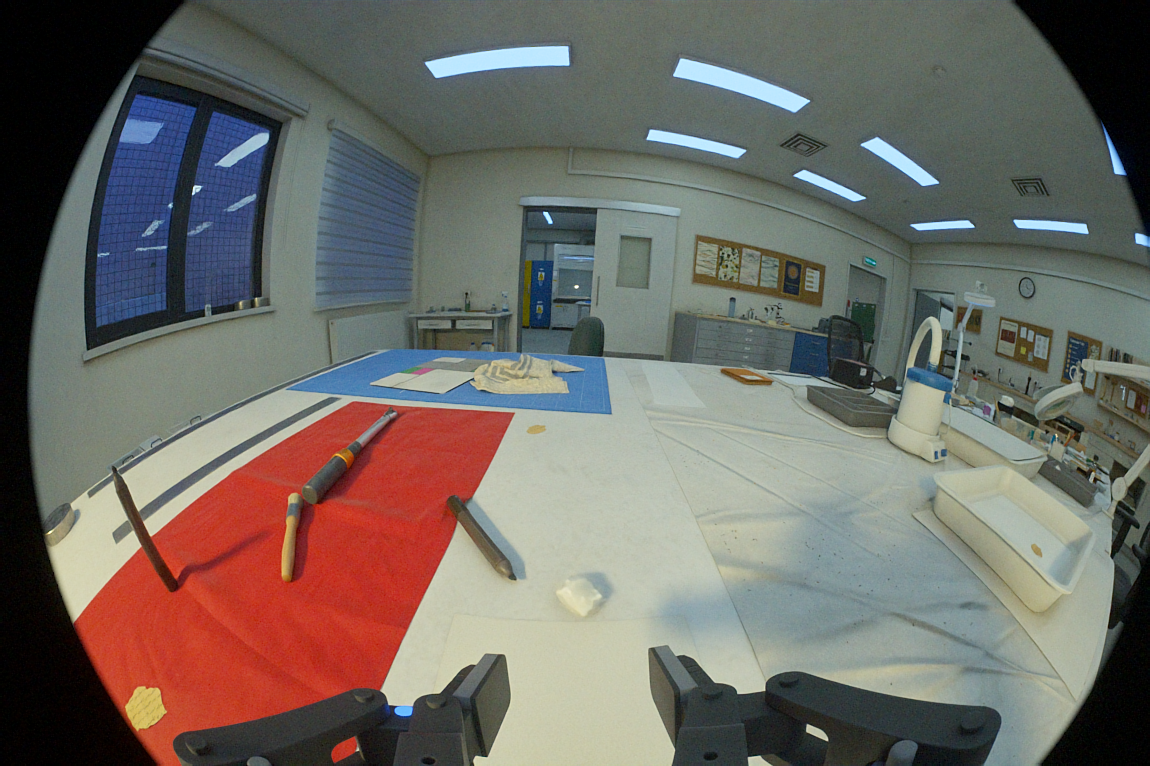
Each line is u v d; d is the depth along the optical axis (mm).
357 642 147
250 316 1316
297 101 967
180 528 135
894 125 1334
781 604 216
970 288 2609
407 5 743
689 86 1887
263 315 1442
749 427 620
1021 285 1585
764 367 3457
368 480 342
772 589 234
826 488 395
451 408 613
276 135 1048
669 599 233
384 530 267
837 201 3463
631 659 177
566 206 3673
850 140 1898
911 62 596
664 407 710
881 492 372
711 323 3294
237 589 129
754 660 169
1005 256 1774
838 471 443
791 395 902
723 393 861
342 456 335
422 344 4126
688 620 211
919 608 164
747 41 1156
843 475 429
